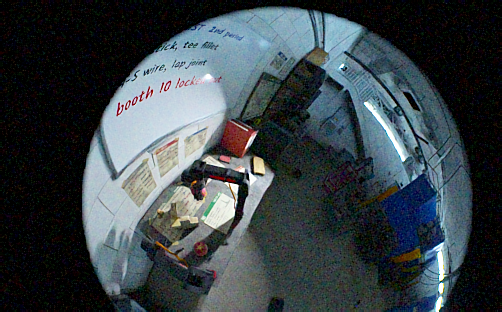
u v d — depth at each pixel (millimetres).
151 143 332
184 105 381
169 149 513
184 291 849
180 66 141
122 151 162
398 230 2344
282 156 3042
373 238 2530
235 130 978
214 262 658
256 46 310
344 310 1689
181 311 672
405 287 3305
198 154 909
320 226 2503
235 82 571
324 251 2221
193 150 791
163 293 666
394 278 2402
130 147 203
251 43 260
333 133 4656
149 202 534
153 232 499
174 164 651
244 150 1138
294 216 2256
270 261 1612
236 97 757
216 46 158
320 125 4594
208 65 261
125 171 232
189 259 577
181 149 638
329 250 2306
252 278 1367
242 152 1145
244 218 925
